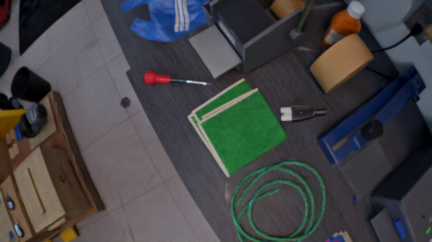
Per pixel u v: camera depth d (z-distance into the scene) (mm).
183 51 708
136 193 1544
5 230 1064
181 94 685
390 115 472
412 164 524
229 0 543
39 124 1381
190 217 1492
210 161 647
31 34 1897
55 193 1138
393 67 647
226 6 541
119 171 1579
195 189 638
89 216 1540
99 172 1589
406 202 417
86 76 1730
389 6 529
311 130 639
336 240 568
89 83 1716
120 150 1603
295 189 616
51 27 1885
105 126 1643
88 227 1526
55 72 1775
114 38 1766
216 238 1455
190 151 656
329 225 589
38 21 1919
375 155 609
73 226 1497
